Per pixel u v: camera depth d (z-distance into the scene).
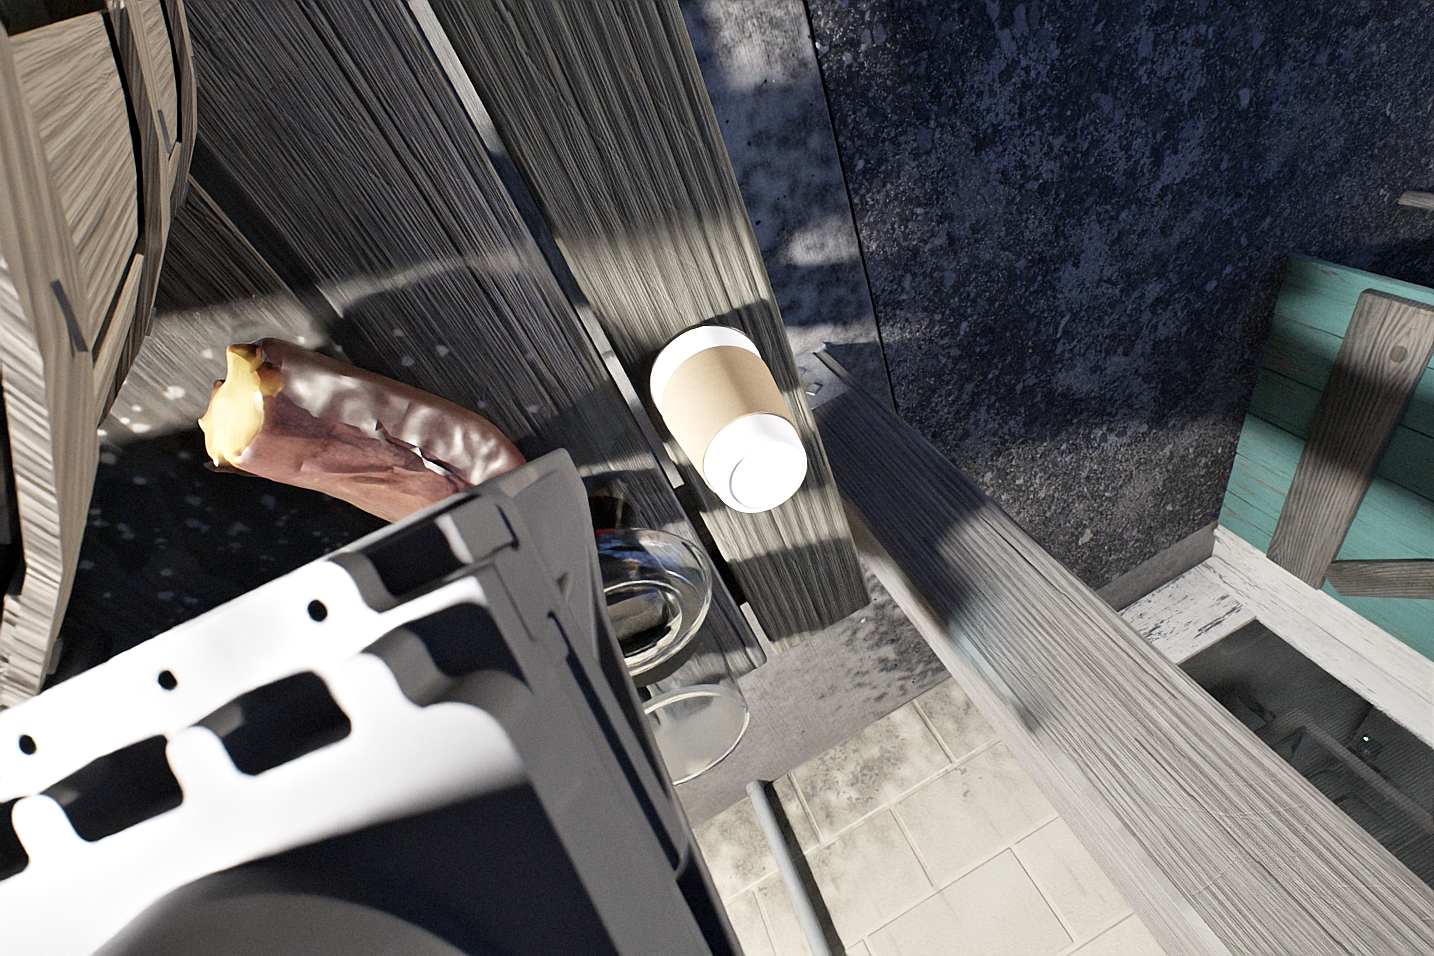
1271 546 1.788
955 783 1.687
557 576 0.125
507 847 0.056
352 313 0.302
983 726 1.764
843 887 1.601
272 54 0.246
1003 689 0.611
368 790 0.057
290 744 0.064
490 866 0.056
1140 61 1.047
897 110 0.945
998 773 1.672
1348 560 1.617
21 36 0.094
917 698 1.877
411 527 0.074
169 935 0.054
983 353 1.261
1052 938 1.416
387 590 0.067
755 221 0.956
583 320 0.776
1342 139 1.307
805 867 1.658
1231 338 1.525
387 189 0.282
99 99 0.124
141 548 0.323
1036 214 1.133
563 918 0.056
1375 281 1.294
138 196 0.156
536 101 0.285
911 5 0.875
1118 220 1.208
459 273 0.310
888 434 0.902
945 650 0.738
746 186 0.924
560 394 0.362
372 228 0.287
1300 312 1.449
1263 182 1.292
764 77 0.856
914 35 0.897
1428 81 1.306
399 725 0.056
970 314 1.197
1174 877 0.476
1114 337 1.375
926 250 1.090
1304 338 1.468
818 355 1.090
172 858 0.062
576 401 0.367
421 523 0.074
